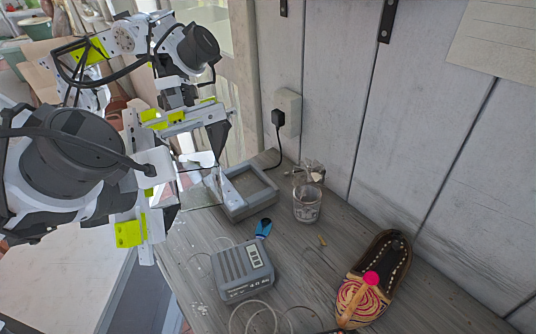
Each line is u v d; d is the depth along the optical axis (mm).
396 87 480
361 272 570
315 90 649
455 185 468
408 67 448
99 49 512
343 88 577
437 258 565
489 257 473
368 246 581
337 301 523
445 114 432
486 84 372
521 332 485
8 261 722
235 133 1376
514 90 351
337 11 510
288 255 621
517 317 479
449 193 483
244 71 823
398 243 609
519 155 376
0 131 191
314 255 618
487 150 405
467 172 442
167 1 1370
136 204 336
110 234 769
